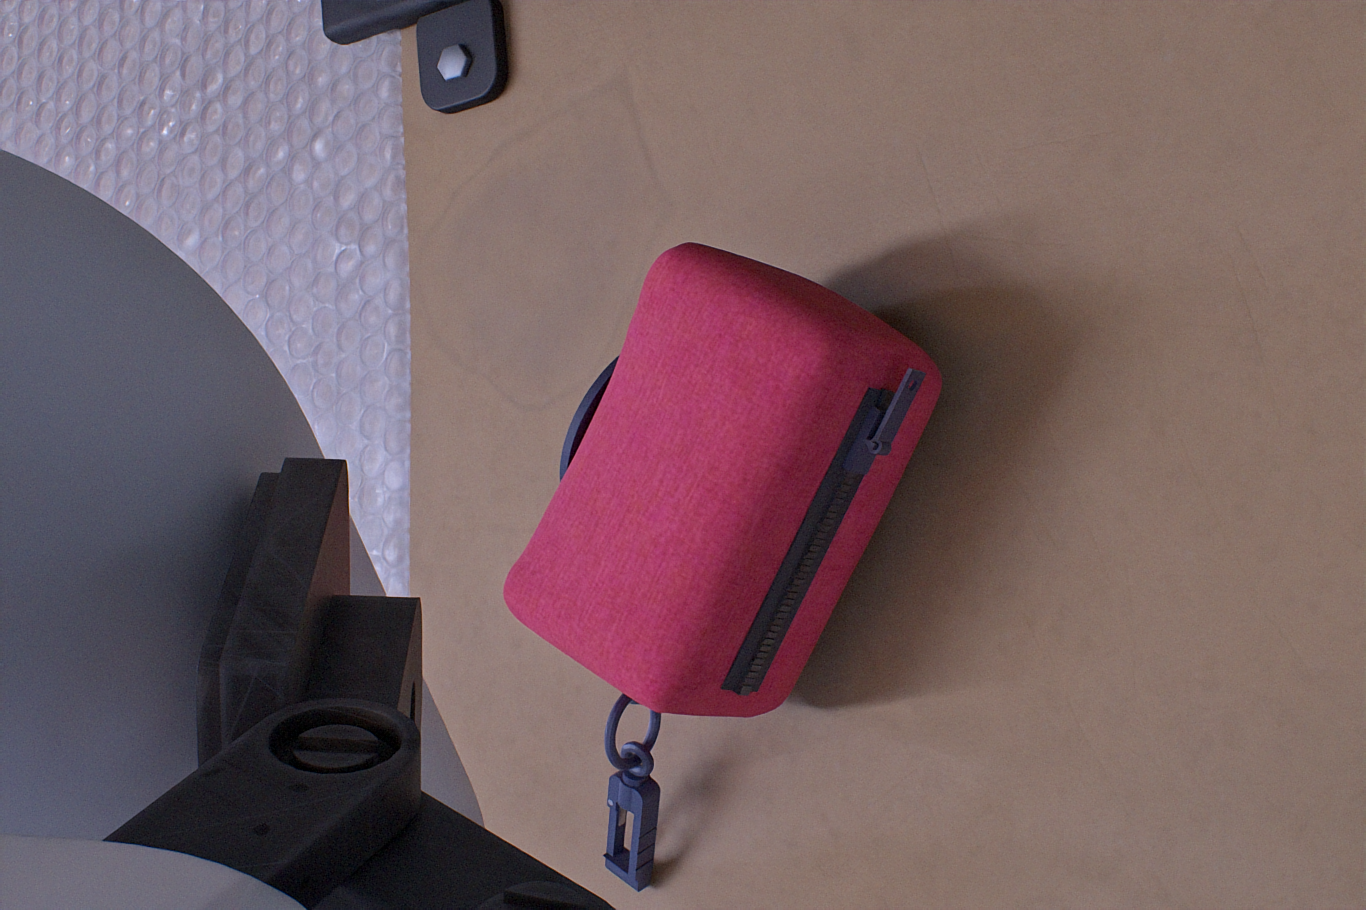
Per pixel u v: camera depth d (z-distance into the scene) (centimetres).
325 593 21.4
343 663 20.9
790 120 69.7
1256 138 62.4
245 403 23.1
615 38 73.1
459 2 75.5
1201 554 62.1
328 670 20.8
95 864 15.9
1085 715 63.2
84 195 22.8
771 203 69.7
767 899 67.6
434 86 75.8
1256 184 62.3
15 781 21.4
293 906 15.9
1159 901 61.7
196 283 23.6
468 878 18.2
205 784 18.1
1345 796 59.6
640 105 72.4
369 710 19.1
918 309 66.9
